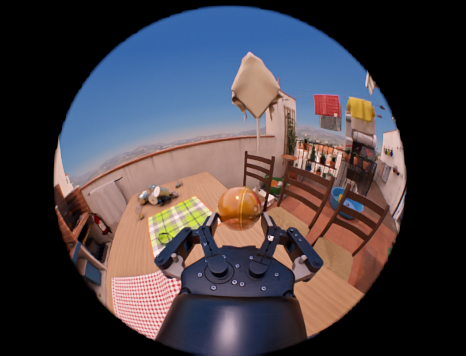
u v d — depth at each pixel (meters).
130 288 0.092
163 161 0.952
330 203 1.235
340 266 0.222
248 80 0.763
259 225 0.383
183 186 0.748
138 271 0.172
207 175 0.904
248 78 0.750
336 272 0.207
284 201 1.555
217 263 0.053
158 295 0.118
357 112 0.355
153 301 0.093
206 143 1.136
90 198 0.445
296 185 0.680
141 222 0.400
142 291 0.107
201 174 0.939
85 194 0.377
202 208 0.505
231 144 1.310
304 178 2.201
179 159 1.042
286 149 2.033
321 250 0.394
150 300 0.092
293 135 1.909
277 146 1.824
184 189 0.704
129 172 0.763
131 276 0.140
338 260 0.266
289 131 1.777
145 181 0.903
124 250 0.225
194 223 0.414
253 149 1.536
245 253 0.070
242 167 1.553
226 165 1.393
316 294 0.089
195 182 0.794
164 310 0.079
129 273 0.146
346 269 0.173
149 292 0.116
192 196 0.616
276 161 1.970
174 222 0.417
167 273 0.051
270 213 0.802
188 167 1.131
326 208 1.191
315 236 0.855
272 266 0.053
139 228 0.361
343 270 0.183
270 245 0.069
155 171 0.937
